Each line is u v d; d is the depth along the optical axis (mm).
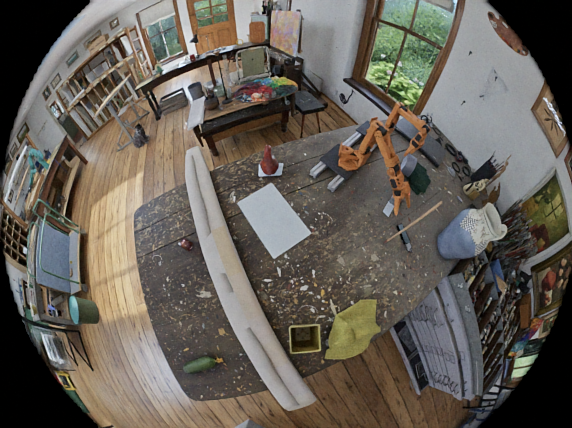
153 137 2014
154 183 1659
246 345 454
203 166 740
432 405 569
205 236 605
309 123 2026
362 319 509
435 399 607
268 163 677
